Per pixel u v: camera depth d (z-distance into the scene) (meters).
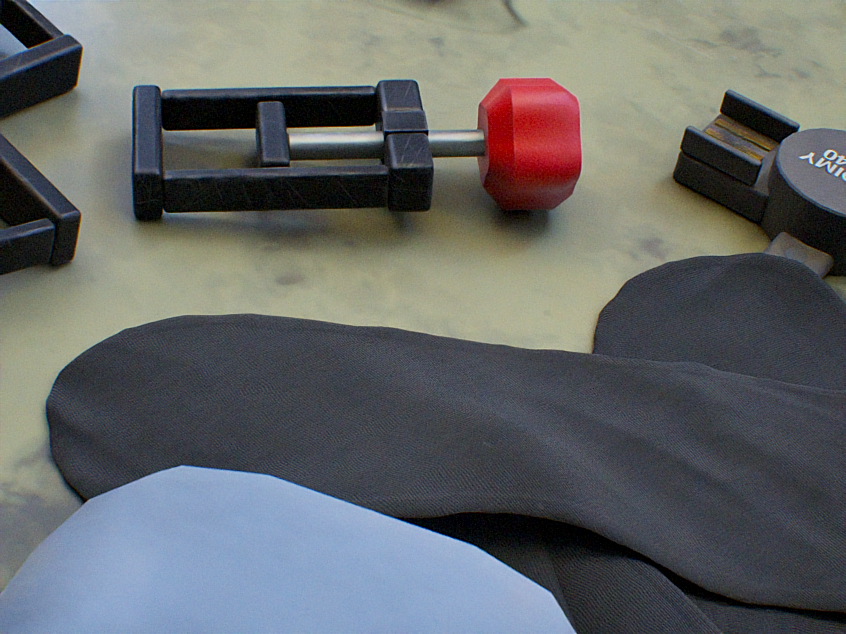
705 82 0.612
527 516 0.434
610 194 0.557
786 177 0.542
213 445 0.451
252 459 0.448
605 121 0.586
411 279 0.513
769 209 0.551
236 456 0.449
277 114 0.528
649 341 0.506
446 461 0.437
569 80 0.600
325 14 0.605
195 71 0.569
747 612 0.436
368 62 0.588
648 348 0.504
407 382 0.471
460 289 0.513
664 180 0.567
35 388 0.458
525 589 0.093
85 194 0.517
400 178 0.512
